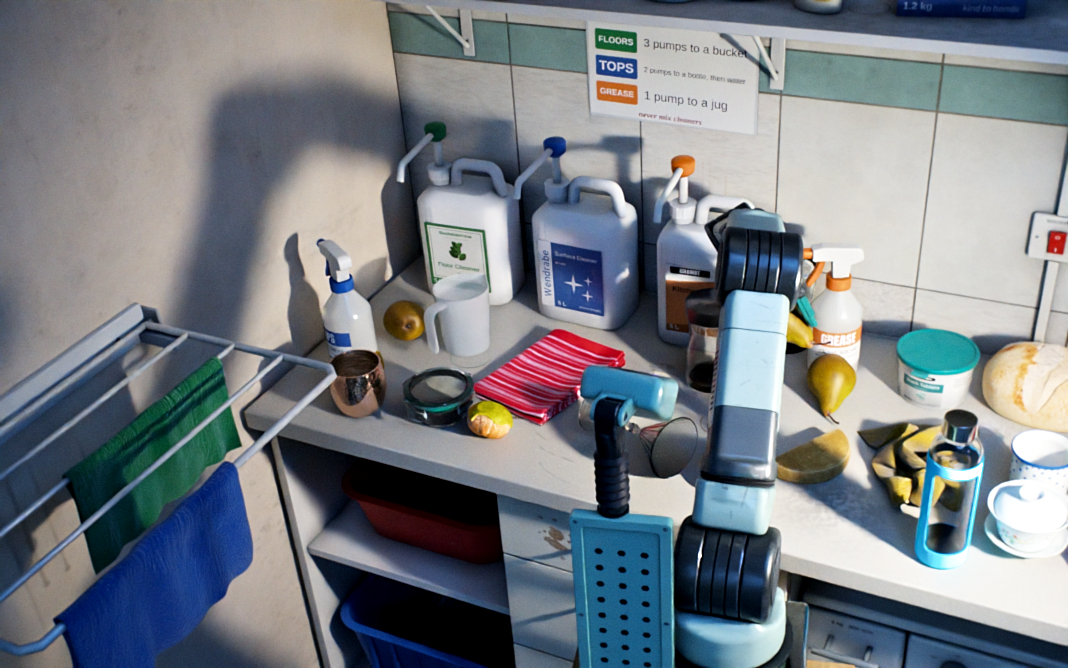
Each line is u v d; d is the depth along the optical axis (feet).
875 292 7.116
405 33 7.604
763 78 6.724
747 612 4.667
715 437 4.733
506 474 6.388
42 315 5.613
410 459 6.603
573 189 7.240
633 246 7.365
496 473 6.401
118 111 5.779
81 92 5.557
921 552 5.612
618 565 4.456
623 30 6.932
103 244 5.862
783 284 4.772
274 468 7.486
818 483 6.158
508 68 7.407
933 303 6.992
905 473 6.159
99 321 5.939
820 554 5.742
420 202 7.604
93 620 4.459
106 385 6.067
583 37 7.073
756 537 4.691
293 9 6.778
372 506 7.574
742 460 4.696
